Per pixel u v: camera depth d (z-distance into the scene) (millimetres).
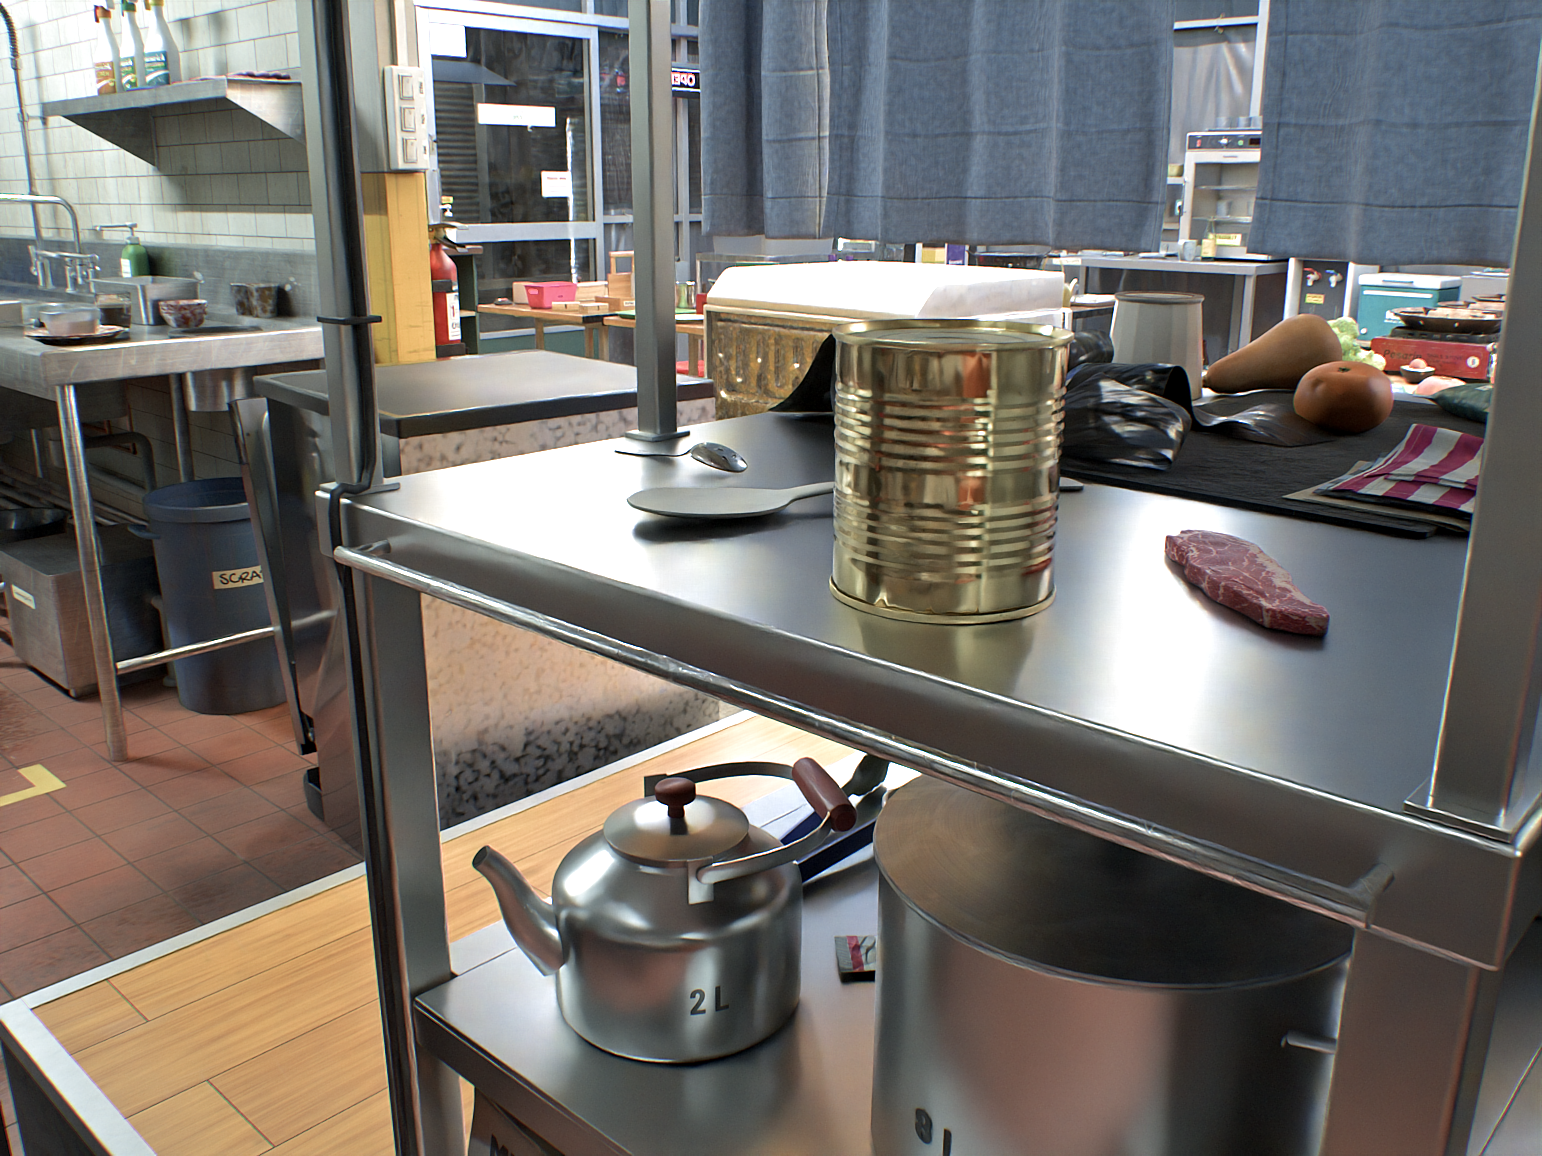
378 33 2724
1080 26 1589
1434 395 1048
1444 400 1032
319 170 729
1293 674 493
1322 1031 591
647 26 870
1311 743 431
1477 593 363
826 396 1010
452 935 1673
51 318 2749
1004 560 546
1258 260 6493
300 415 2219
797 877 836
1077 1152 590
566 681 2233
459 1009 847
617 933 774
